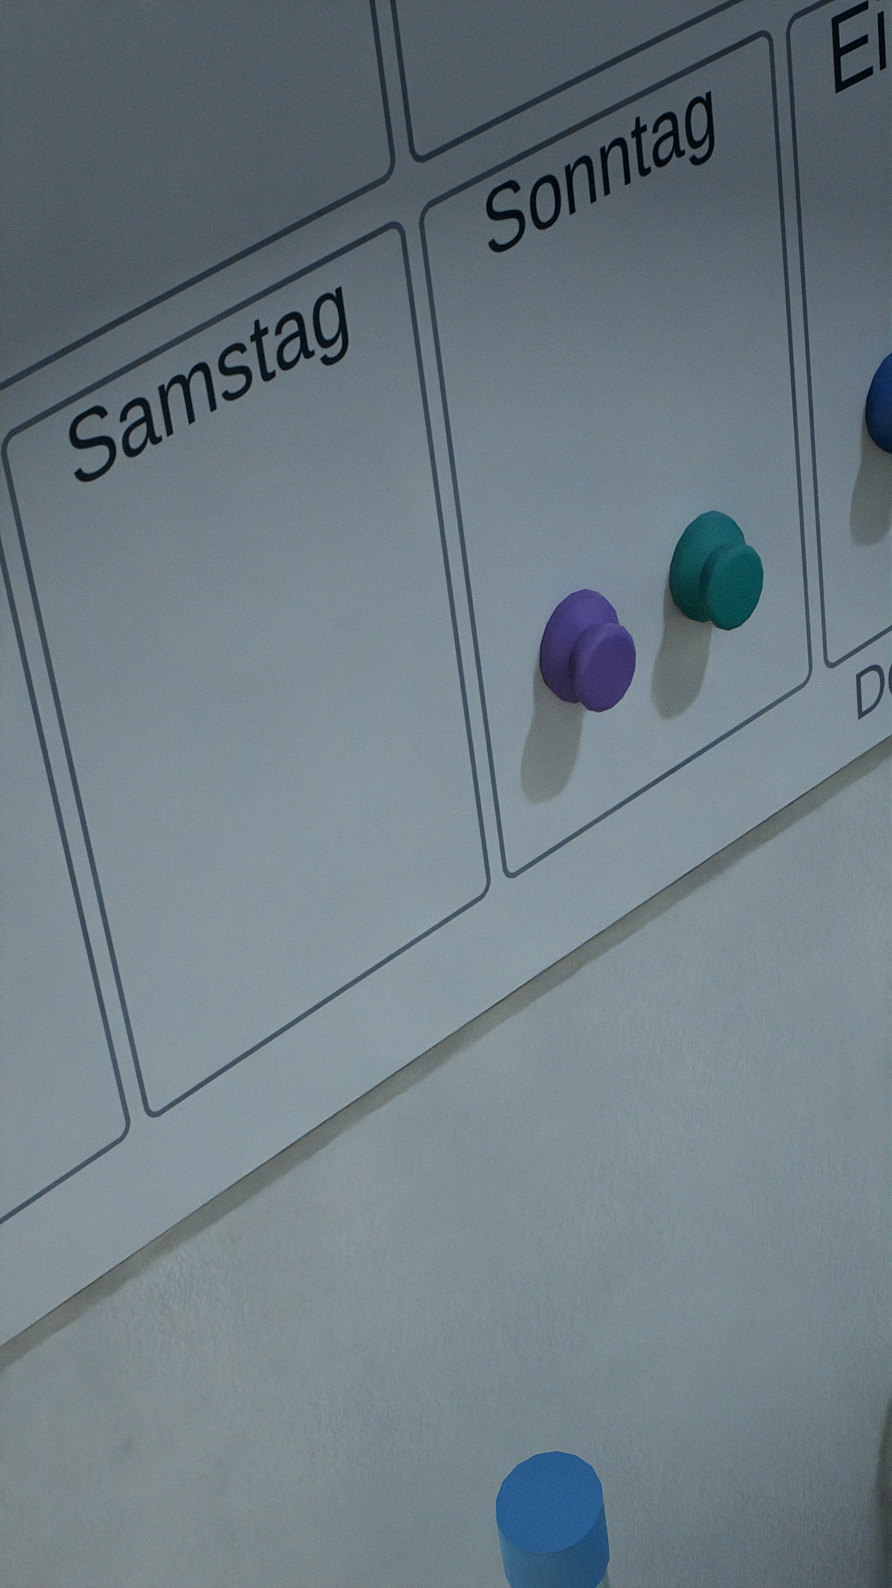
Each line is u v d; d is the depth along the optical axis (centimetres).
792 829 83.8
